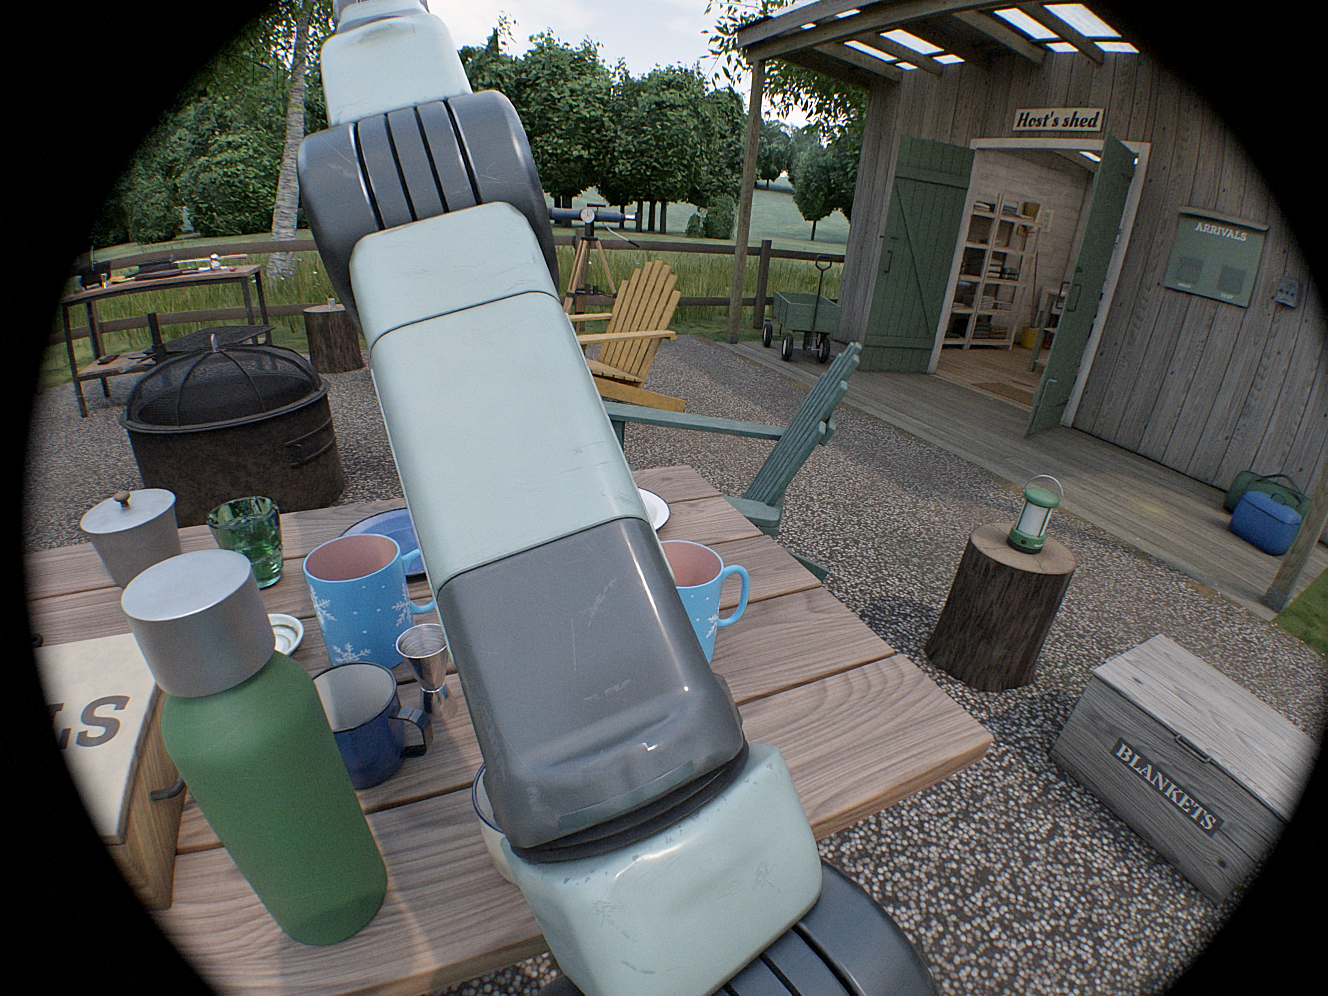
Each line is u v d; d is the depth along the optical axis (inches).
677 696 6.88
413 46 9.78
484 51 1300.99
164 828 15.10
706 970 6.18
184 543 30.67
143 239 921.14
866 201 234.57
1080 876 46.57
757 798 6.97
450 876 16.49
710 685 7.14
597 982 5.81
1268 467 124.59
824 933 7.16
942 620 71.32
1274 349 118.51
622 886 5.85
